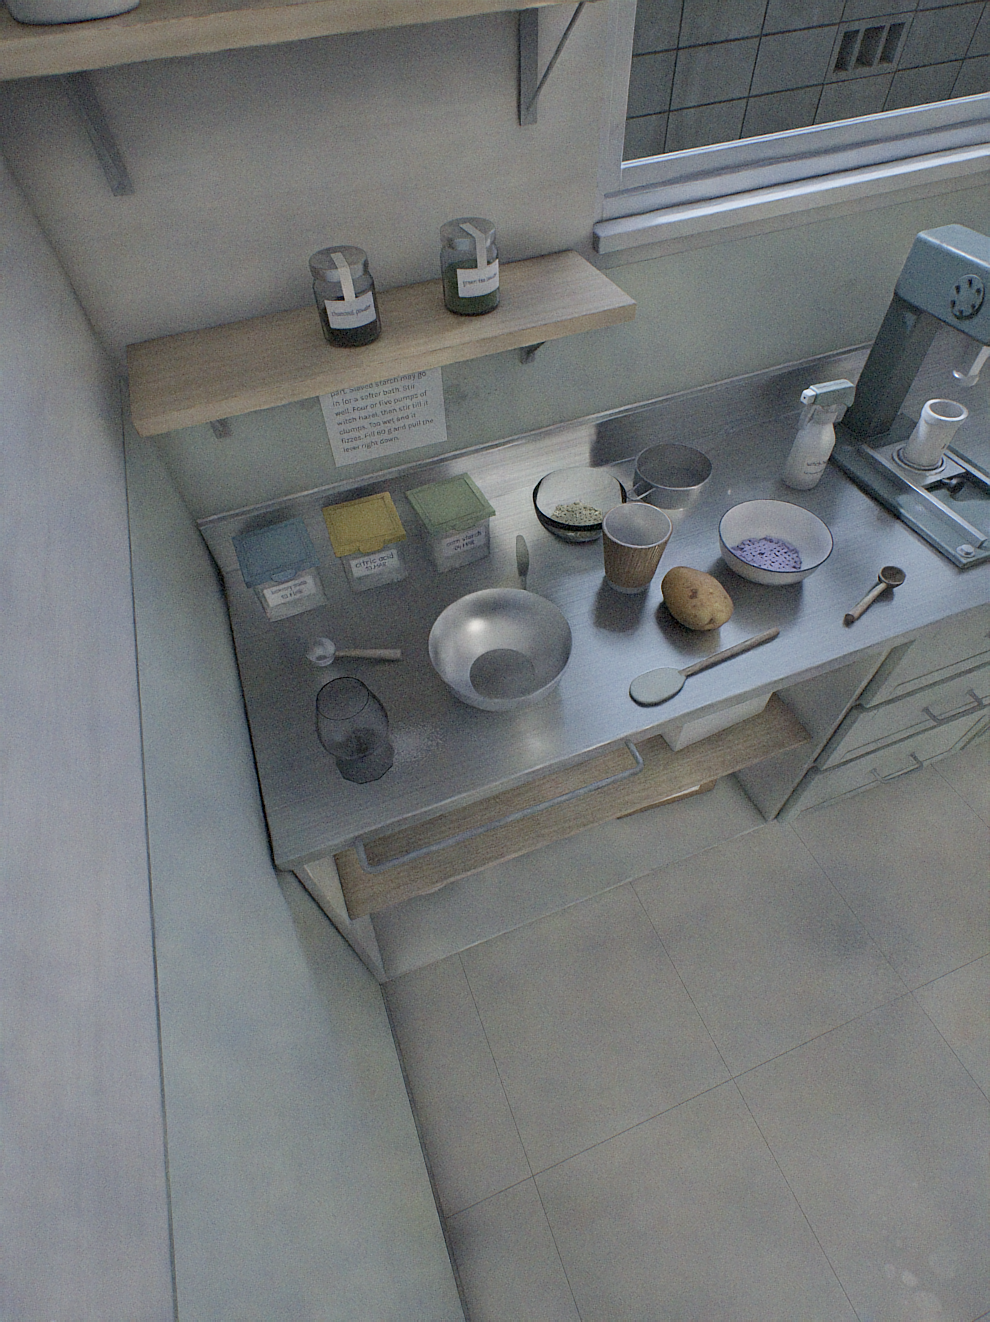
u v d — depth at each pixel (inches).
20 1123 9.95
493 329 31.66
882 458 46.09
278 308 34.11
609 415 46.15
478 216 34.29
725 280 42.13
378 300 34.21
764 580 38.91
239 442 38.53
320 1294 19.55
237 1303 14.49
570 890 59.36
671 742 51.13
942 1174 49.28
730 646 38.06
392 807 32.89
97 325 31.81
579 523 44.25
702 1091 53.18
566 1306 45.93
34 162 26.89
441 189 32.79
